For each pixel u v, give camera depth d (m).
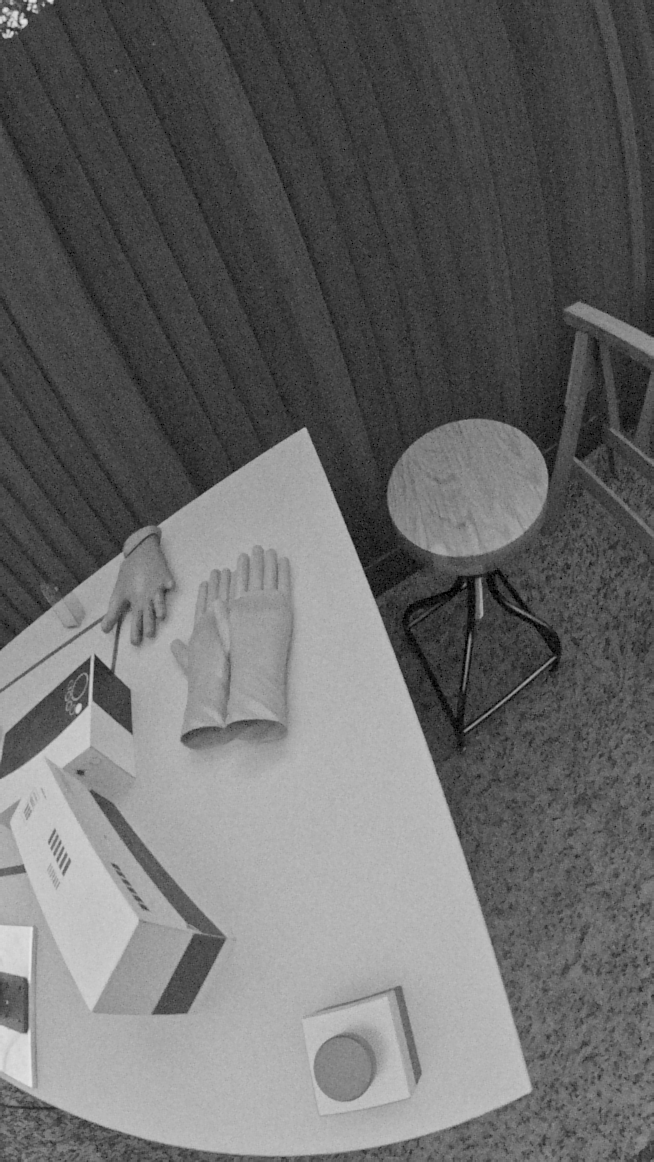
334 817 0.330
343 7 0.483
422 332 0.961
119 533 1.080
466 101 0.623
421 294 0.900
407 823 0.298
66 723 0.439
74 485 0.963
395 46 0.546
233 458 1.051
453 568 0.679
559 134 0.662
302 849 0.324
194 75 0.533
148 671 0.557
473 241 0.834
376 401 1.045
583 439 1.273
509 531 0.630
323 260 0.822
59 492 0.962
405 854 0.284
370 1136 0.150
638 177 0.691
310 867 0.311
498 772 0.909
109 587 0.760
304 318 0.890
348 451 1.114
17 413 0.813
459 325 0.961
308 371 0.957
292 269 0.819
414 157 0.706
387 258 0.846
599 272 0.907
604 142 0.653
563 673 0.963
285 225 0.758
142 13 0.413
